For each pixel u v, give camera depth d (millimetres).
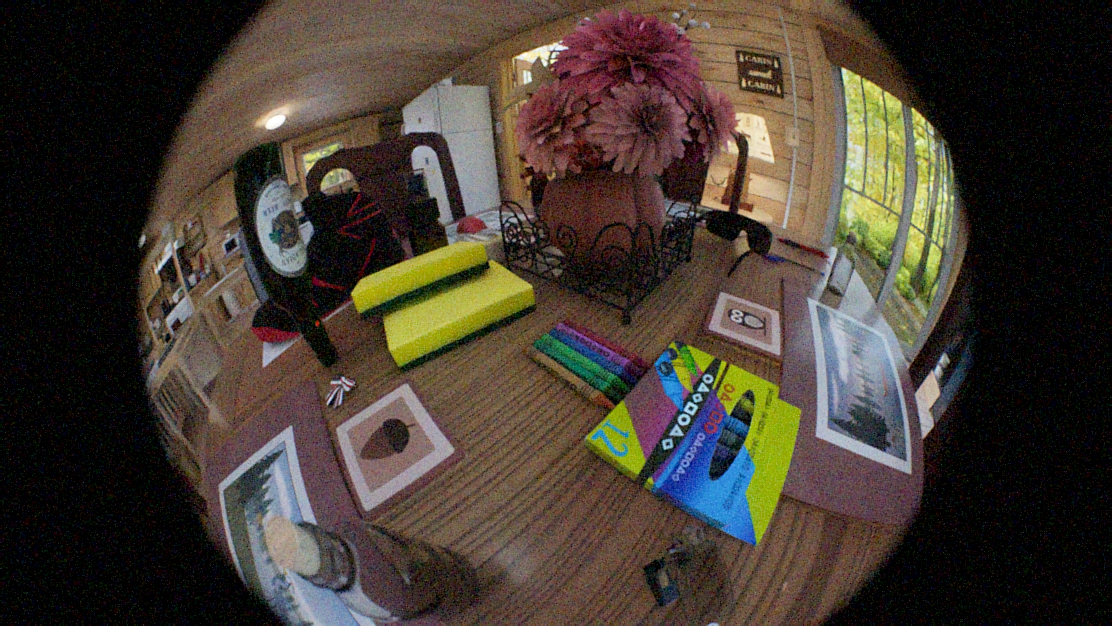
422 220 284
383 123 3162
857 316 188
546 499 114
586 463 131
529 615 57
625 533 94
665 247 348
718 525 79
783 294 248
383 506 94
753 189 1264
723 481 95
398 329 200
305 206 223
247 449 87
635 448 123
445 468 121
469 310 218
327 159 383
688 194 814
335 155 397
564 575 77
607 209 228
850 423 94
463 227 328
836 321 190
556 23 1319
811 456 92
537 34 1451
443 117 1820
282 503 68
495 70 1899
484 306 222
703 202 1224
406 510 101
